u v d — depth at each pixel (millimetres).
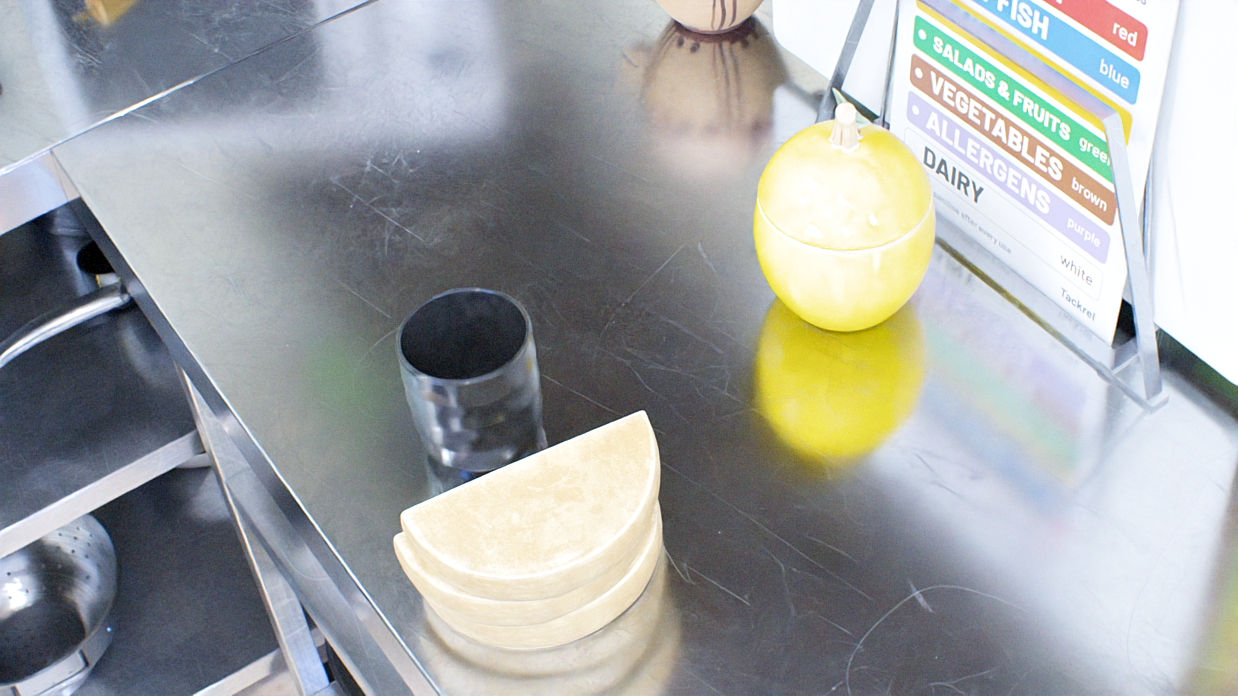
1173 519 943
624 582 914
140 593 1881
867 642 904
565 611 895
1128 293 1033
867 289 1013
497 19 1337
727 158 1194
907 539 950
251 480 1524
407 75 1294
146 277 1157
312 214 1188
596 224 1156
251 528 1515
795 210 1000
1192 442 981
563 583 868
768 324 1077
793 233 1004
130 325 1681
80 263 1671
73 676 1652
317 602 1423
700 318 1086
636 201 1170
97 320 1690
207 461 1980
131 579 1896
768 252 1029
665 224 1151
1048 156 1016
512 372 956
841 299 1019
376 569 965
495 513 881
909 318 1071
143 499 1980
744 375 1048
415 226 1170
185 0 1399
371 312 1114
